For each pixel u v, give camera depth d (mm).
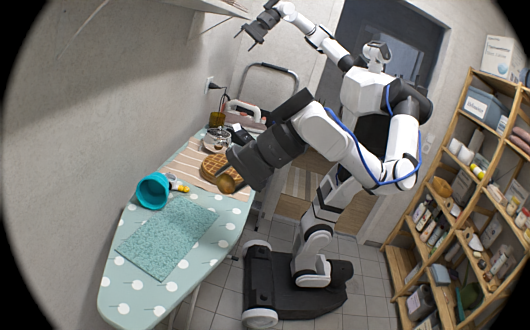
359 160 534
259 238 1911
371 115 825
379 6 2673
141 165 802
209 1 447
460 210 1377
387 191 559
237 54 1588
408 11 2610
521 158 894
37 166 312
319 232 1111
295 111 518
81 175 475
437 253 1284
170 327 988
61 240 411
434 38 2692
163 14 592
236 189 607
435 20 1294
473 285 1036
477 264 899
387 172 562
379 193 573
